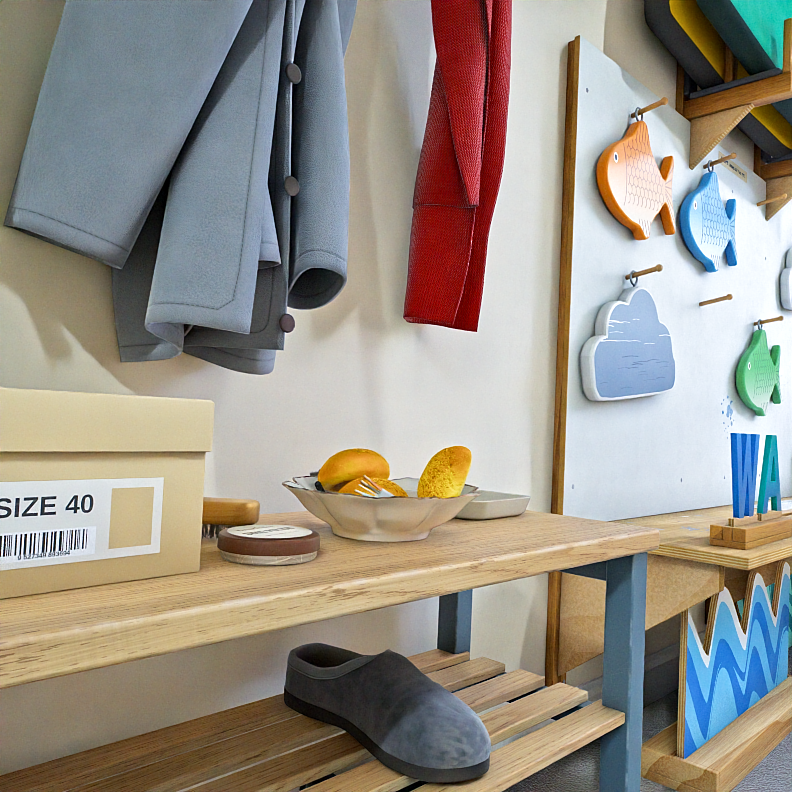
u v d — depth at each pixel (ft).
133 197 1.904
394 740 2.124
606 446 4.390
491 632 3.746
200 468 1.633
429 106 3.241
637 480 4.681
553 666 4.059
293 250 2.283
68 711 2.222
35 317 2.147
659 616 3.685
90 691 2.269
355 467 2.299
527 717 2.554
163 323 2.033
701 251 5.174
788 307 6.669
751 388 5.908
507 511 2.823
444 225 3.137
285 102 2.163
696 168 5.322
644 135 4.542
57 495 1.400
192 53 1.930
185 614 1.324
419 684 2.279
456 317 3.336
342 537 2.197
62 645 1.167
